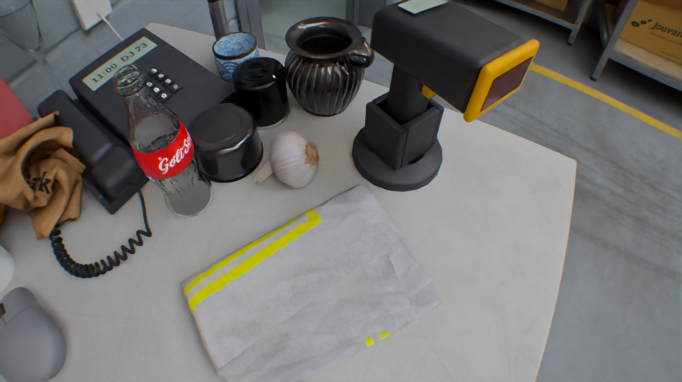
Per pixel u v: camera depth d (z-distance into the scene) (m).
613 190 1.297
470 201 0.384
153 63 0.451
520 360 0.285
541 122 1.510
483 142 0.433
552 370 0.917
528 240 0.356
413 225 0.367
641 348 0.925
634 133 1.498
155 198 0.383
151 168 0.291
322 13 1.998
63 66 0.500
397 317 0.308
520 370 0.280
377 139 0.377
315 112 0.445
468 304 0.319
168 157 0.289
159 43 0.471
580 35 2.008
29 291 0.294
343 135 0.437
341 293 0.321
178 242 0.353
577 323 0.996
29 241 0.345
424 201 0.384
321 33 0.424
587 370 0.904
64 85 0.516
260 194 0.388
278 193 0.388
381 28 0.276
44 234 0.326
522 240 0.356
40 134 0.317
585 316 1.007
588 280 1.080
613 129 1.506
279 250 0.334
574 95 1.636
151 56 0.457
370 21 1.873
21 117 0.377
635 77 1.784
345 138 0.434
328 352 0.293
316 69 0.392
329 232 0.347
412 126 0.342
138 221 0.366
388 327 0.303
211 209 0.376
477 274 0.336
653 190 1.297
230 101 0.448
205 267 0.338
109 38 0.563
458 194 0.389
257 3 0.890
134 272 0.332
